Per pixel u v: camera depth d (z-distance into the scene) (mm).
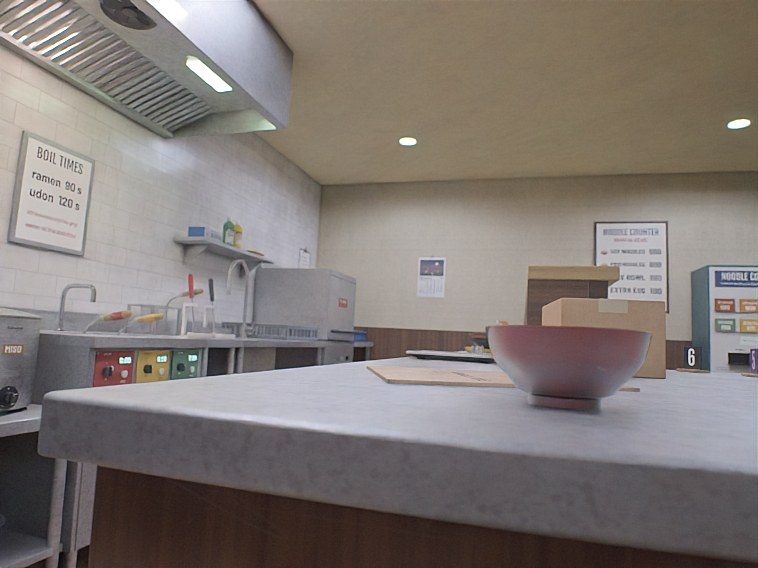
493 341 376
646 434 266
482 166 4406
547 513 219
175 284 3048
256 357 2853
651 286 4219
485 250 4665
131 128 2672
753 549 196
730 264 4084
